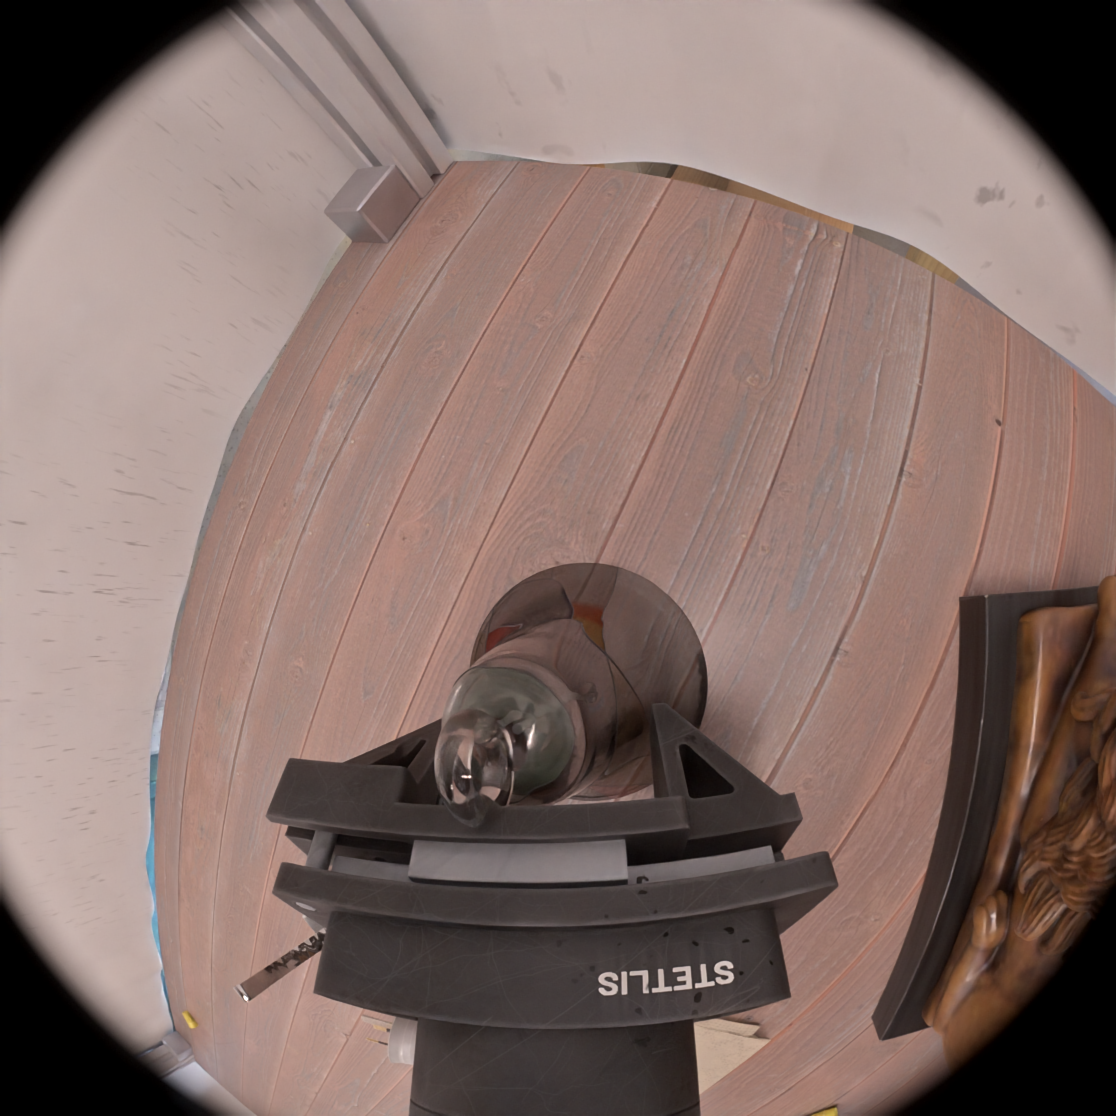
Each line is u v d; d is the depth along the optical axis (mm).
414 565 204
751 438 171
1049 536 128
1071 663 96
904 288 155
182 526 239
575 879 70
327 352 235
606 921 61
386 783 87
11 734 137
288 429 236
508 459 197
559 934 62
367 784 87
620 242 194
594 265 196
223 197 157
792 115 120
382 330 225
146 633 233
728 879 64
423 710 196
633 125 170
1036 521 131
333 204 207
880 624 151
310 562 221
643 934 61
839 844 145
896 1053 106
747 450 171
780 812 95
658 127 167
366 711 204
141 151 96
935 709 140
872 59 69
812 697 156
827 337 165
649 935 60
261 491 237
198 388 214
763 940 56
